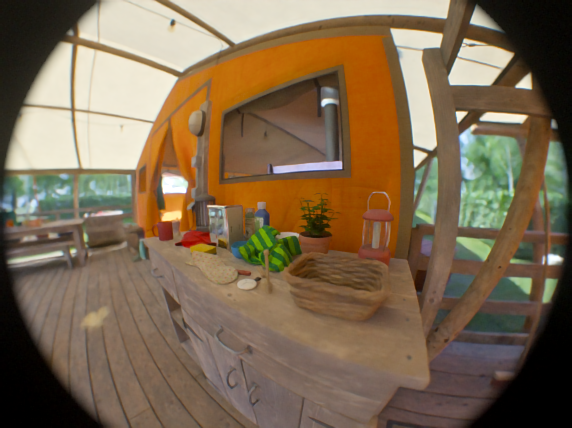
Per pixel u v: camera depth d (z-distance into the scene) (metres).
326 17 0.679
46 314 0.611
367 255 0.441
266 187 0.970
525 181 0.284
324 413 0.222
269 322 0.269
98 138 2.068
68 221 1.621
